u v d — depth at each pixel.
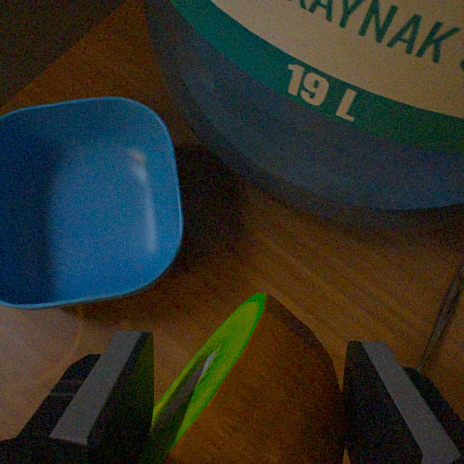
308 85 0.141
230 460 0.067
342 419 0.082
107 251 0.238
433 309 0.244
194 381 0.091
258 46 0.139
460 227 0.259
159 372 0.227
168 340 0.232
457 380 0.233
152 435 0.088
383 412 0.069
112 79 0.278
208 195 0.258
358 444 0.082
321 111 0.149
